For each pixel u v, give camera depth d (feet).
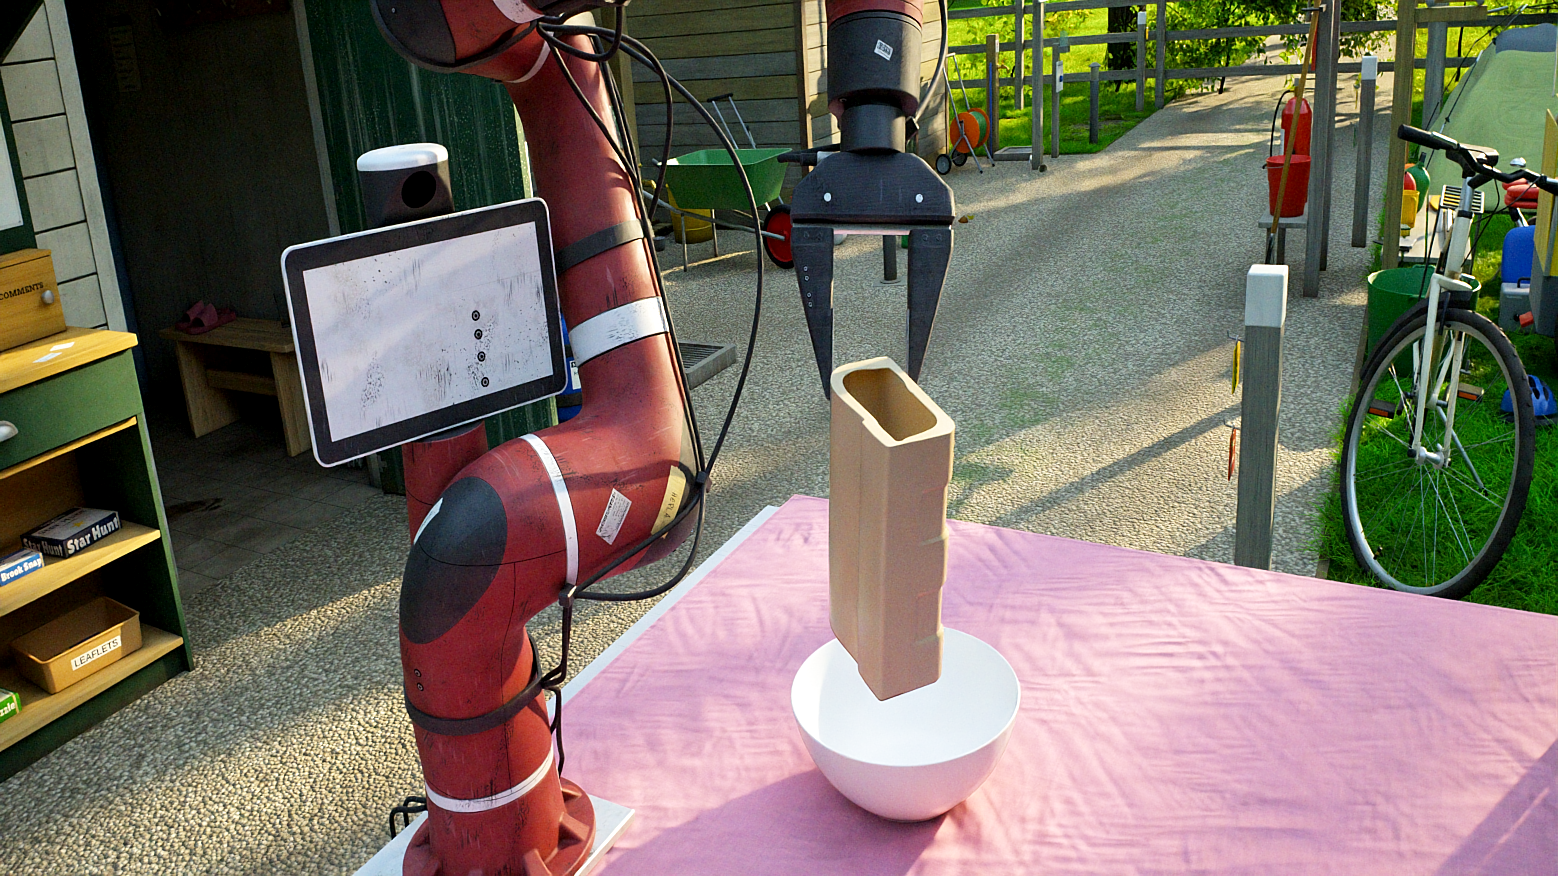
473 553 3.319
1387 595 5.065
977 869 3.775
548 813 3.889
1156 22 42.365
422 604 3.391
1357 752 4.127
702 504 3.699
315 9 13.709
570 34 3.715
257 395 18.796
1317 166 18.999
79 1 18.682
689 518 3.749
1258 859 3.700
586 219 3.700
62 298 11.595
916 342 3.063
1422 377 10.384
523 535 3.354
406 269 3.381
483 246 3.518
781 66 28.048
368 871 4.065
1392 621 4.874
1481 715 4.236
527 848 3.819
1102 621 5.089
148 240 19.320
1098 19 95.735
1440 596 10.006
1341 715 4.331
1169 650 4.836
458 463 3.542
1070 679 4.706
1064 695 4.609
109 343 10.416
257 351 18.491
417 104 13.439
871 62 3.006
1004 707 4.151
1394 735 4.190
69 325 11.681
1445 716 4.256
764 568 5.835
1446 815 3.783
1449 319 10.352
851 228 3.099
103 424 10.483
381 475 15.294
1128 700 4.542
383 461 15.202
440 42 3.285
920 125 34.487
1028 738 4.377
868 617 2.955
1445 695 4.371
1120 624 5.054
